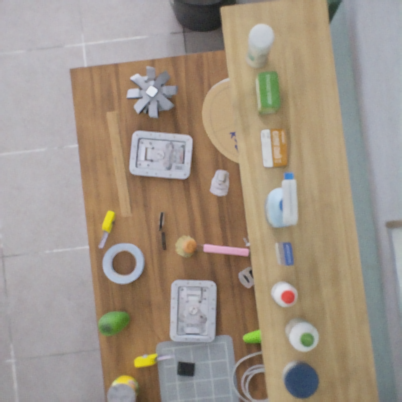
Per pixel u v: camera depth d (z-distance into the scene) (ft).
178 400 6.675
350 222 5.213
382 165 5.027
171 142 6.815
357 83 5.489
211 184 6.815
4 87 9.742
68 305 9.550
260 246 5.205
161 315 6.737
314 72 5.285
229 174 6.820
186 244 6.617
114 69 6.889
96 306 6.745
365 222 5.791
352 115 5.799
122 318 6.574
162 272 6.763
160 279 6.759
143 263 6.663
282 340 5.161
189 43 9.770
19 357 9.507
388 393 5.698
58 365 9.500
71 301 9.553
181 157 6.803
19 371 9.497
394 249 4.883
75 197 9.642
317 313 5.172
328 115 5.264
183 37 9.776
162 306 6.743
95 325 9.532
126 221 6.795
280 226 4.883
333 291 5.182
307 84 5.279
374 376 5.142
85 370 9.494
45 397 9.474
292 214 4.345
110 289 6.755
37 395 9.476
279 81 5.282
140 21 9.793
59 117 9.713
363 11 5.043
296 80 5.282
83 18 9.800
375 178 5.277
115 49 9.770
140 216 6.798
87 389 9.478
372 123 5.170
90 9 9.807
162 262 6.769
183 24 9.701
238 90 5.279
